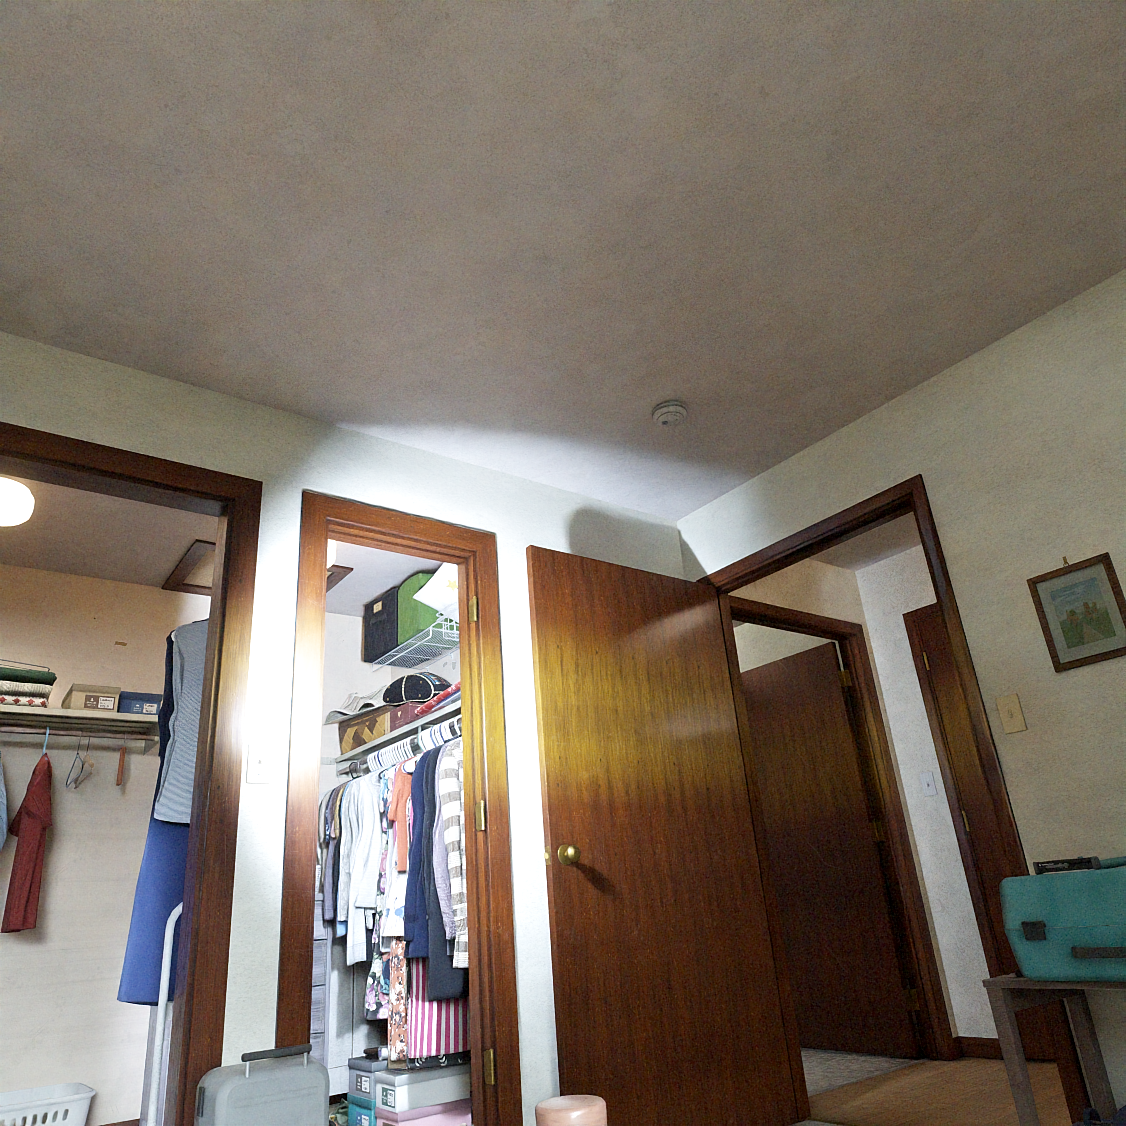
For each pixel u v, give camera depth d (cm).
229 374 270.1
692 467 350.3
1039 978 193.6
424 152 197.6
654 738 314.7
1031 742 251.7
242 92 180.0
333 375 274.6
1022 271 251.5
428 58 176.0
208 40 168.9
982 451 280.5
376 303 244.4
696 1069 273.5
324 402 288.3
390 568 425.8
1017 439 271.5
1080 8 175.6
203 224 212.6
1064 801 241.5
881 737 433.9
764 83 187.1
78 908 358.3
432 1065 304.4
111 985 355.5
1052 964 191.0
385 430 307.3
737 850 319.7
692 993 283.4
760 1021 296.6
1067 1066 227.8
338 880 368.6
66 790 371.2
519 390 290.1
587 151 200.7
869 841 422.3
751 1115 280.0
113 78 174.8
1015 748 255.1
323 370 271.8
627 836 290.8
